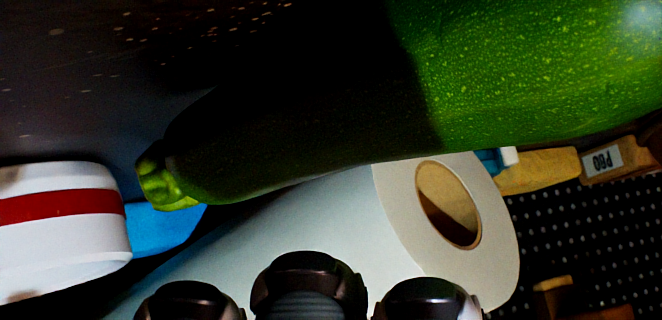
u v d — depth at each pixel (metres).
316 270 0.140
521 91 0.242
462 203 0.485
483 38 0.243
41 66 0.286
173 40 0.293
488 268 0.465
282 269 0.141
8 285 0.456
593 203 0.886
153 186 0.356
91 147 0.393
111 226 0.403
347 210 0.443
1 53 0.269
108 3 0.253
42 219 0.380
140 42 0.287
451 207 0.488
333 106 0.284
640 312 0.884
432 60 0.254
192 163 0.338
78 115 0.345
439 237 0.449
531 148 0.727
